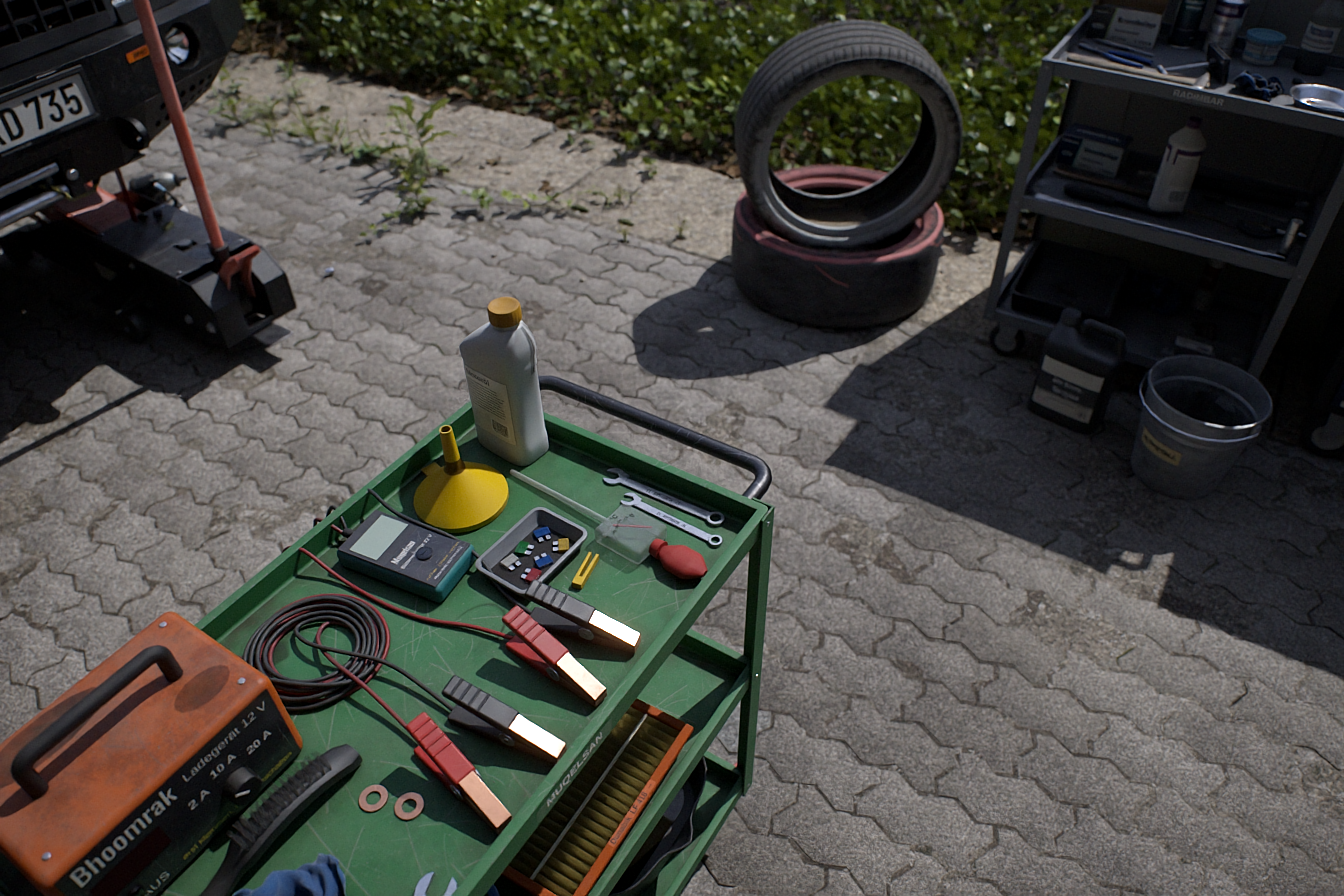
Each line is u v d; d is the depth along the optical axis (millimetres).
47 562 2152
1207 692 1834
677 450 2407
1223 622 1963
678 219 3323
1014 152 3260
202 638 881
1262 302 2583
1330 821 1623
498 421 1200
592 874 1100
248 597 1050
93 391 2643
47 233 3002
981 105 4250
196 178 2434
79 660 1941
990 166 3437
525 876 1100
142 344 2812
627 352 2727
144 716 816
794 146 3712
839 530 2188
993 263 3067
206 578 2108
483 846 853
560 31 5074
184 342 2813
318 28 4772
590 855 1126
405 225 3330
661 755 1234
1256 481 2279
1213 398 2265
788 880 1580
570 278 3036
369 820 873
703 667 1374
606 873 1118
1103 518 2198
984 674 1883
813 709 1831
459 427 1277
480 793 861
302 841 857
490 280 3039
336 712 961
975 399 2538
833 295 2697
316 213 3417
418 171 3537
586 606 1009
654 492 1191
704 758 1503
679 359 2697
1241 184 2382
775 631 1975
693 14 4951
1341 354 2135
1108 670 1882
